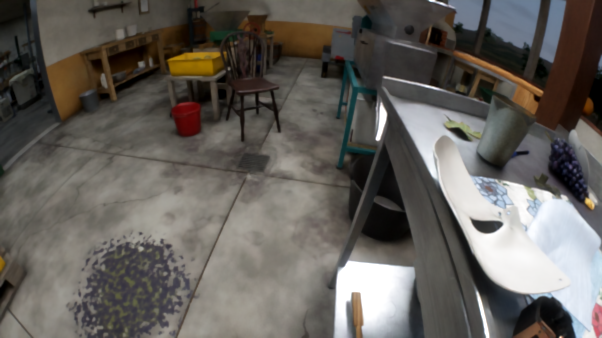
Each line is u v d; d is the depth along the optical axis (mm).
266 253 1150
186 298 917
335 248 1198
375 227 1176
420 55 1029
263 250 1163
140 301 861
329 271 1090
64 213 1165
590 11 198
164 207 1328
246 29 4946
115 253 1028
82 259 951
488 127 286
